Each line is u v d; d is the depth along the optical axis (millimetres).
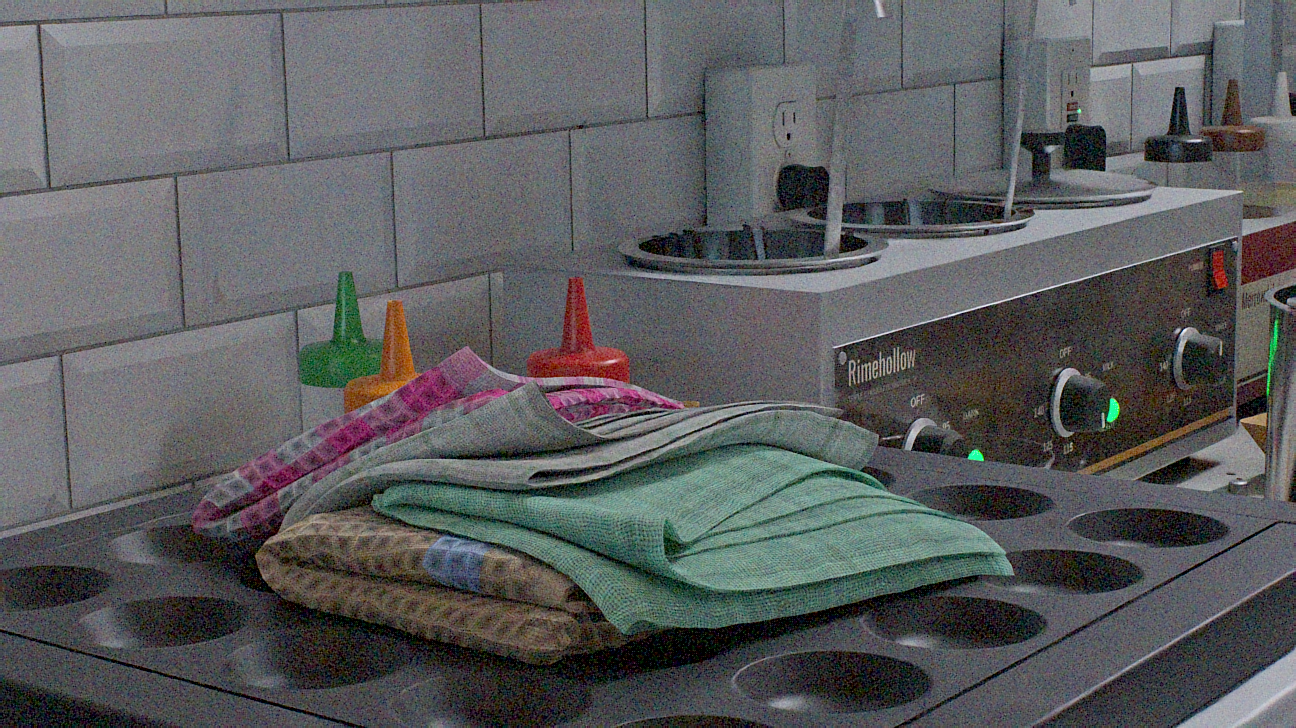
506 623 542
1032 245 1235
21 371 1058
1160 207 1379
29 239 1053
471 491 579
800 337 1081
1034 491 700
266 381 1181
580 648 548
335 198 1208
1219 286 1425
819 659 545
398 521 594
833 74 1583
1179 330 1396
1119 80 1940
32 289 1057
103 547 656
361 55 1213
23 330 1055
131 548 668
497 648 542
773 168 1461
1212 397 1446
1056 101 1763
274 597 602
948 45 1705
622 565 553
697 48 1453
